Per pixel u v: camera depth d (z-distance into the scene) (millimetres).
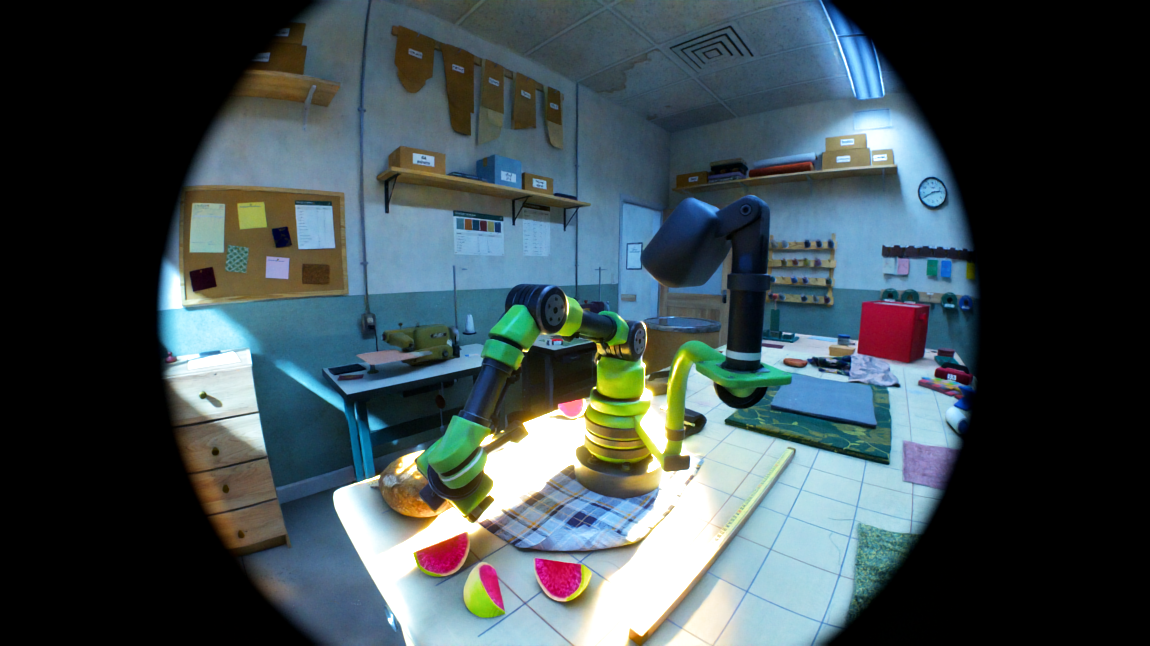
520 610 405
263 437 1381
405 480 552
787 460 715
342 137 1876
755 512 581
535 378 3137
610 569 472
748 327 282
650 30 2314
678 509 601
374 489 643
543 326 439
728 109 3536
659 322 2663
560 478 700
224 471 1261
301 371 1863
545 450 811
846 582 406
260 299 1676
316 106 1751
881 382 1237
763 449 801
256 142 1572
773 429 863
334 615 1155
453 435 373
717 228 284
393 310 2211
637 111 3710
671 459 500
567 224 3176
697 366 316
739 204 273
